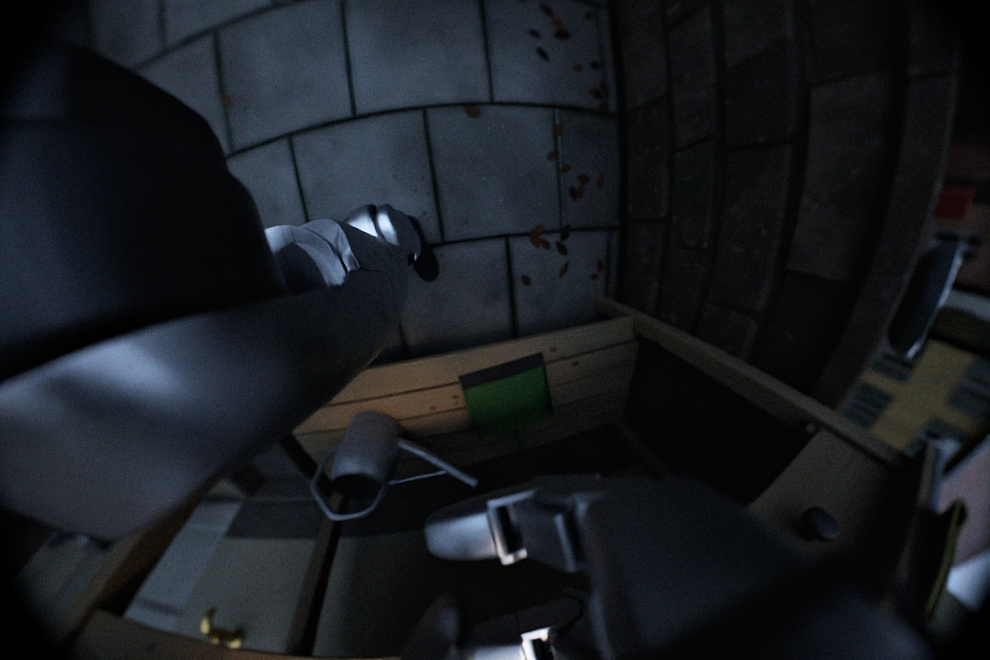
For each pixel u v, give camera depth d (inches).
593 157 24.77
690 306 21.77
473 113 20.22
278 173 17.75
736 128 11.94
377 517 26.85
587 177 25.61
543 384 25.63
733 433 17.56
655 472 23.79
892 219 4.62
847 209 6.99
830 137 6.52
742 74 9.58
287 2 10.39
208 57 10.04
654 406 29.38
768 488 6.52
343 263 4.38
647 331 23.41
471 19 15.66
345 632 13.76
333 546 19.12
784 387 10.84
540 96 20.69
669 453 26.75
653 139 20.49
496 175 23.61
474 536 2.76
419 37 15.62
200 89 11.16
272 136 16.05
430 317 28.54
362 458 16.82
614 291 33.34
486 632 2.29
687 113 15.47
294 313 2.15
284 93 14.62
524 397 25.78
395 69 16.63
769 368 14.05
